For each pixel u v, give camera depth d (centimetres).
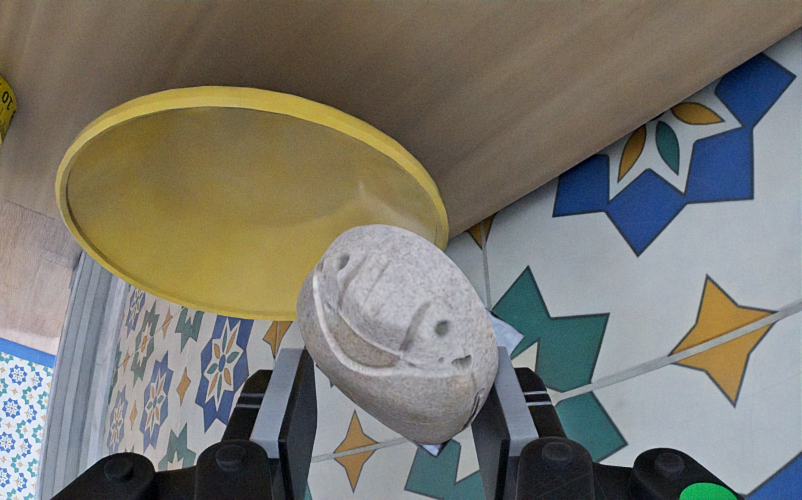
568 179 24.0
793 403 13.5
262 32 16.3
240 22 15.9
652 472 8.1
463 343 8.9
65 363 161.7
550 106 19.0
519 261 24.8
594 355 20.1
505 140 20.6
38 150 20.4
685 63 16.9
